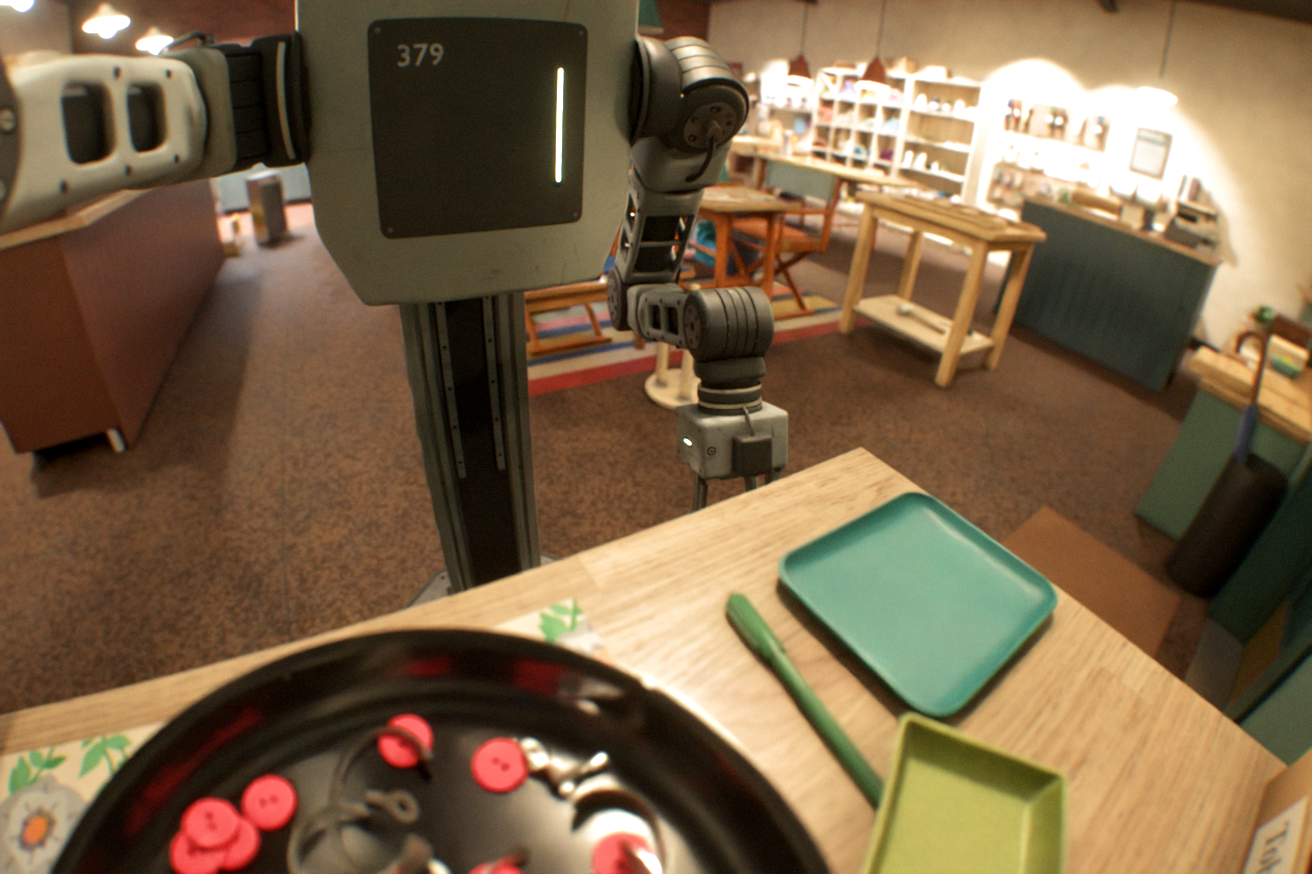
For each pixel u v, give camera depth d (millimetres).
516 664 224
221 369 2287
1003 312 2662
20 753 147
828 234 4626
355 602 1276
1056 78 4176
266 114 355
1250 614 1132
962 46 4898
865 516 347
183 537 1366
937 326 2725
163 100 230
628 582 307
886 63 5527
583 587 301
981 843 169
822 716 227
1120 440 2227
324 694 207
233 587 1247
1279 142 2639
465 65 371
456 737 214
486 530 855
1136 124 3674
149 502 1466
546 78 405
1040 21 4088
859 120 6155
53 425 1470
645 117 476
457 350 692
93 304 1502
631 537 339
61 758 155
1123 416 2454
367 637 214
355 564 1386
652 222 662
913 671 253
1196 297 2449
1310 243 2637
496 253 461
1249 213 3034
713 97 482
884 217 2639
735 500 376
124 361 1741
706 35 8280
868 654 263
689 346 536
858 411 2299
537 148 431
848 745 214
